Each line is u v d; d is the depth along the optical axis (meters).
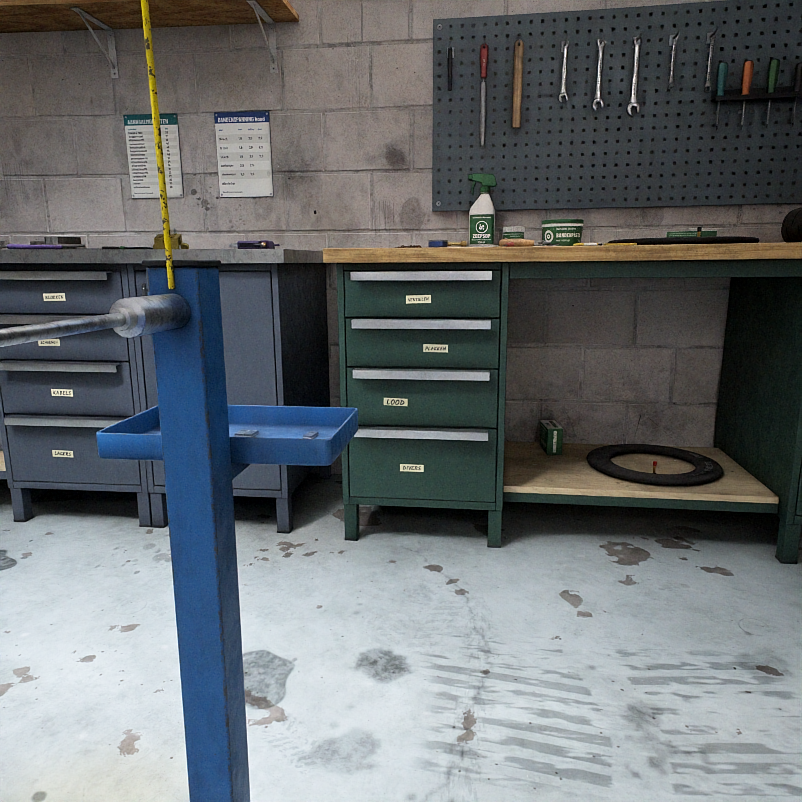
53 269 1.968
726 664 1.390
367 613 1.588
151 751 1.154
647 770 1.105
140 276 1.938
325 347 2.453
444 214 2.362
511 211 2.330
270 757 1.136
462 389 1.854
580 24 2.161
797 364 1.767
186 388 0.615
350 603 1.635
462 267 1.784
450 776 1.092
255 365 1.950
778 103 2.137
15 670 1.388
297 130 2.367
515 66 2.172
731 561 1.857
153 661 1.409
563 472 2.071
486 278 1.748
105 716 1.244
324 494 2.398
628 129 2.207
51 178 2.527
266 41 2.244
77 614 1.600
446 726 1.206
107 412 2.044
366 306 1.840
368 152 2.351
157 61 2.380
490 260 1.741
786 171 2.174
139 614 1.596
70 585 1.743
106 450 0.700
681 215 2.262
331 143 2.361
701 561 1.857
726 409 2.271
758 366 2.015
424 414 1.884
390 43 2.272
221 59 2.350
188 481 0.635
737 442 2.167
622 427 2.439
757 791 1.066
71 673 1.374
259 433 0.796
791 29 2.091
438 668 1.375
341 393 1.903
